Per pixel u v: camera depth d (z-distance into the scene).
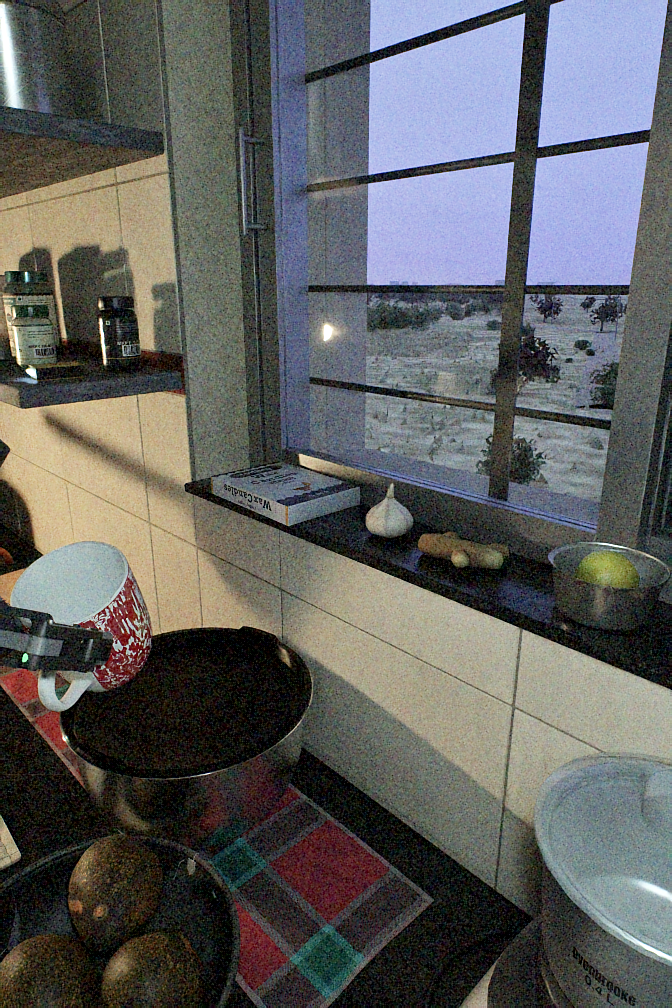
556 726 0.504
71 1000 0.432
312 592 0.694
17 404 0.677
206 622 0.883
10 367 0.835
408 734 0.632
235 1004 0.502
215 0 0.710
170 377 0.782
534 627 0.484
